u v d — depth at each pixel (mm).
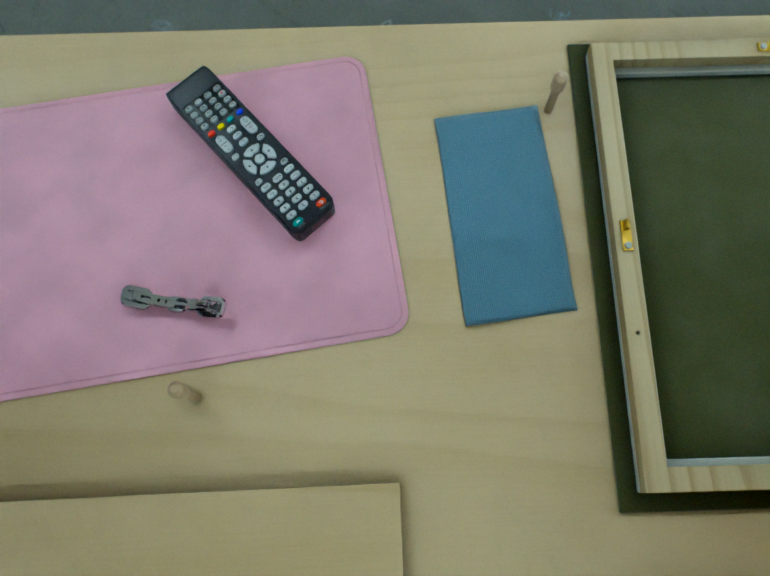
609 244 589
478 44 657
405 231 605
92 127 633
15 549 523
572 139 628
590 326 580
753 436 550
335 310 583
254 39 660
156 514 529
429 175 619
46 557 521
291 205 588
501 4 1732
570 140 628
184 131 631
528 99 640
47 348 576
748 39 627
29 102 643
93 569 518
